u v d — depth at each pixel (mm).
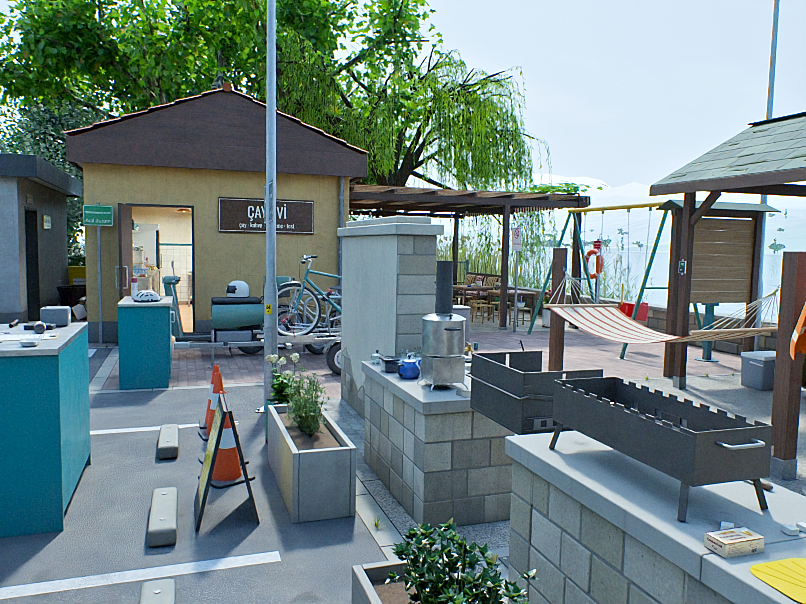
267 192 5781
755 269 8157
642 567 1810
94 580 2930
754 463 1805
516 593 1567
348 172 10450
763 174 5821
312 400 3956
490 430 3569
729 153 6947
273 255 5831
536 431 2779
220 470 4142
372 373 4305
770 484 2004
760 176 5852
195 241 10057
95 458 4575
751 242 8140
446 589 1748
